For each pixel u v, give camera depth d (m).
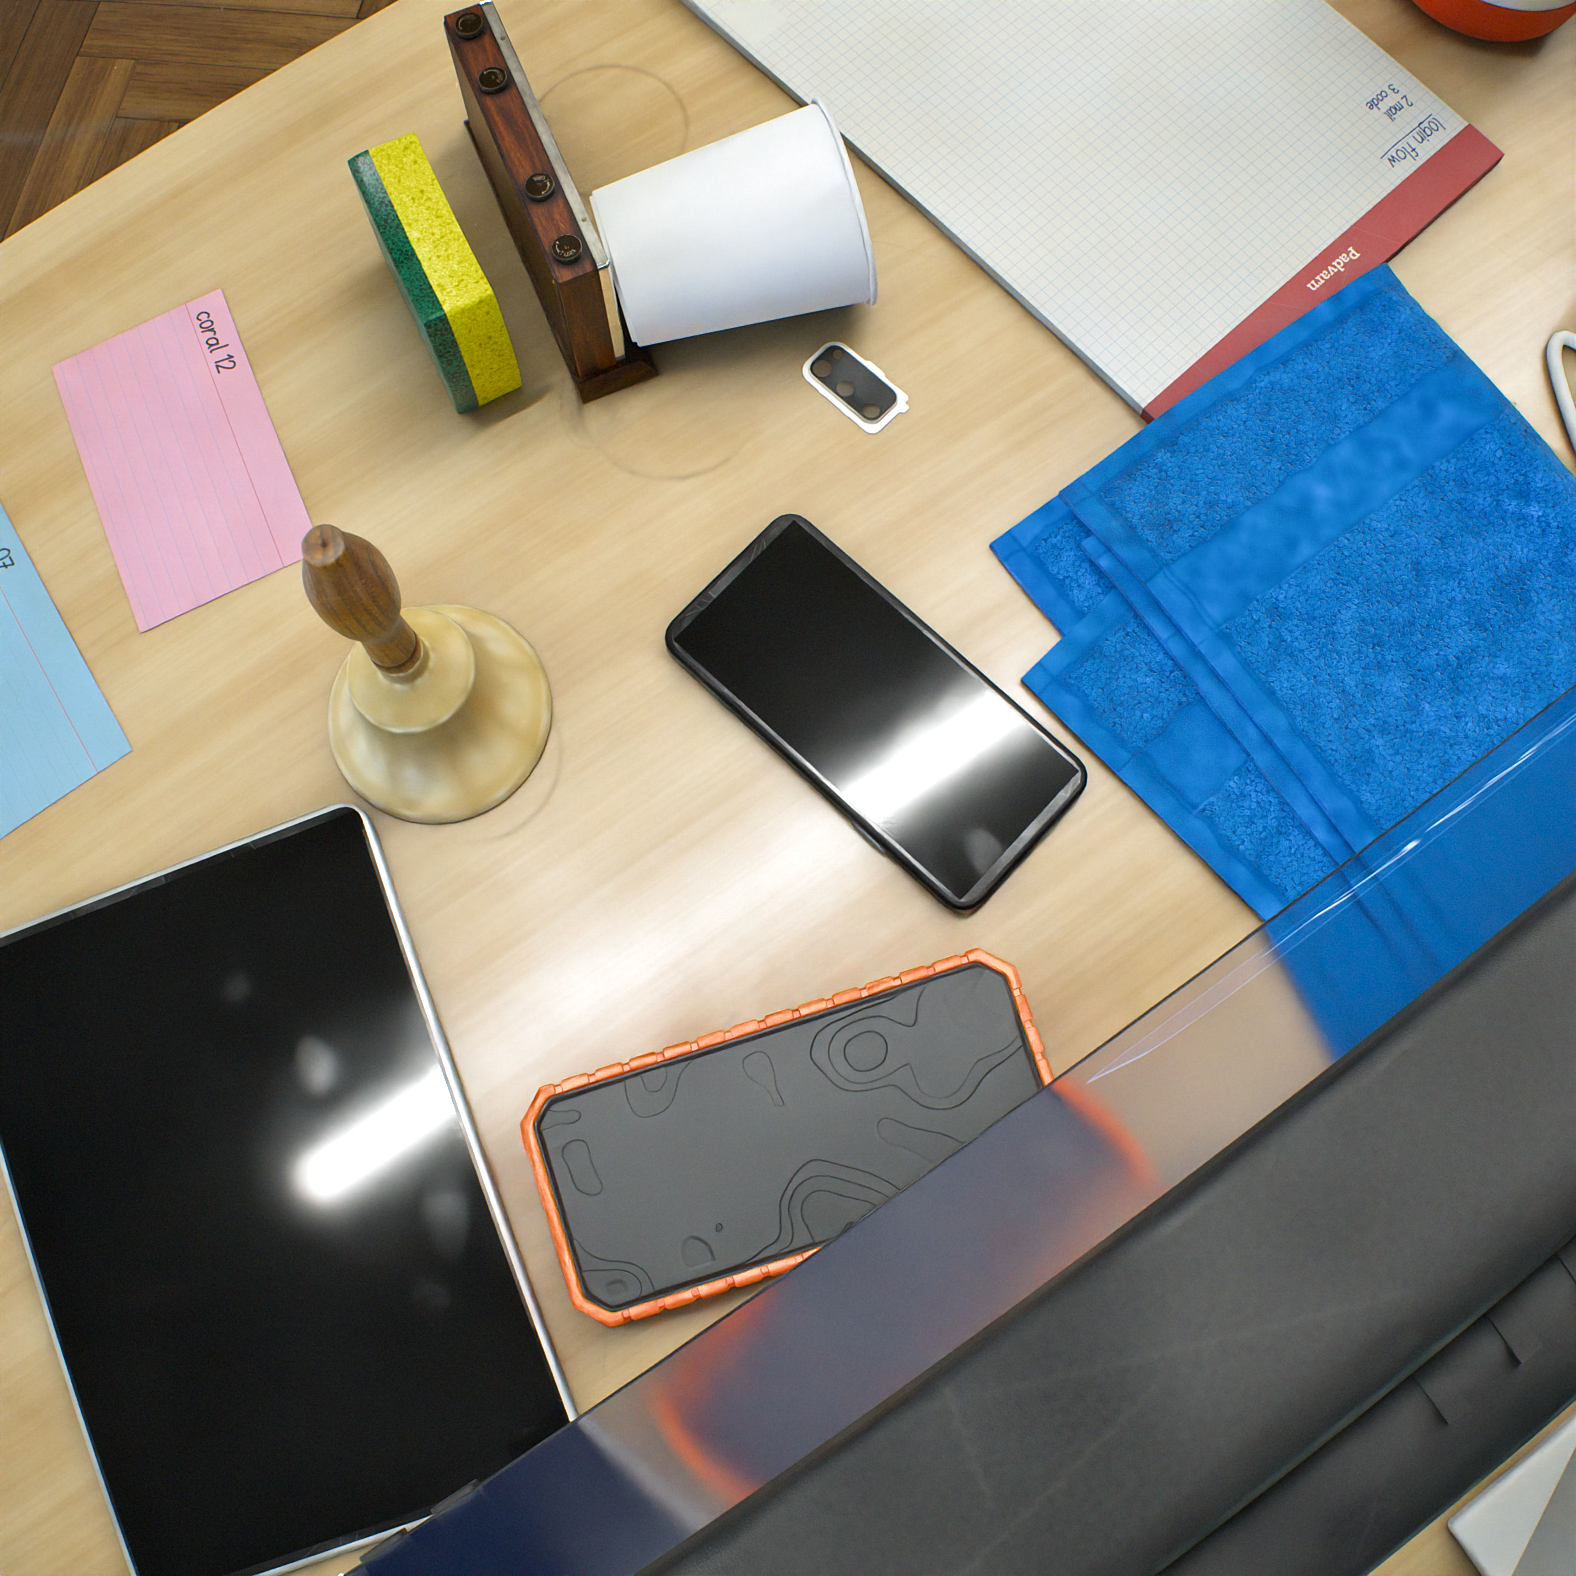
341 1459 0.548
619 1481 0.134
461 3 0.687
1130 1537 0.070
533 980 0.594
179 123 1.514
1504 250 0.668
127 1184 0.567
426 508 0.633
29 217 1.489
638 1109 0.558
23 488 0.633
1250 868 0.600
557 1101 0.558
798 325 0.652
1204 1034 0.176
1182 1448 0.071
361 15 1.542
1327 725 0.604
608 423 0.642
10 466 0.635
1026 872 0.605
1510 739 0.420
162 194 0.664
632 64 0.680
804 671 0.612
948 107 0.670
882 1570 0.069
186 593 0.623
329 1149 0.571
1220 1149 0.081
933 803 0.601
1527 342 0.658
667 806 0.608
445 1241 0.565
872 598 0.618
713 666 0.612
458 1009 0.591
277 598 0.624
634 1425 0.203
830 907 0.601
